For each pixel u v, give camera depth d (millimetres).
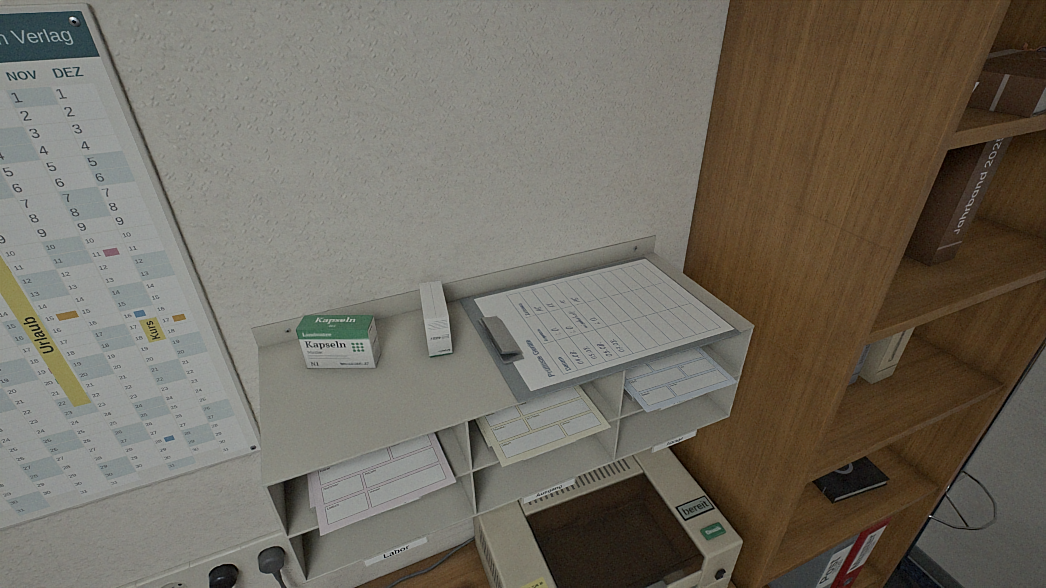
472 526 1074
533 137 705
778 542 897
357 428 569
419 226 701
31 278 542
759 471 885
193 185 569
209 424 707
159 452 697
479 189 710
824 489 1145
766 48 686
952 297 752
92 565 750
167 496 745
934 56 514
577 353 667
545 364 649
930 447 1164
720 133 793
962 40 490
